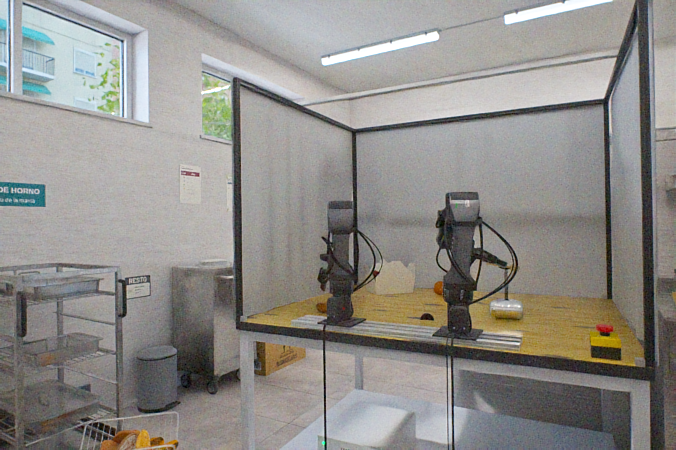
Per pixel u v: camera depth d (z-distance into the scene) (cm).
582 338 133.6
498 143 224.5
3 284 202.4
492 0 336.2
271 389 317.7
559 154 211.3
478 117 226.7
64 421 196.9
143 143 307.1
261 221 181.2
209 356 301.5
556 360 115.5
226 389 318.8
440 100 514.5
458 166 233.4
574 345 126.3
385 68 481.8
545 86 458.1
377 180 254.6
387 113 548.5
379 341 138.7
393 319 164.3
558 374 116.1
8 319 233.8
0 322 230.6
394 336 137.7
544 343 128.9
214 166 365.2
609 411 197.0
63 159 259.9
